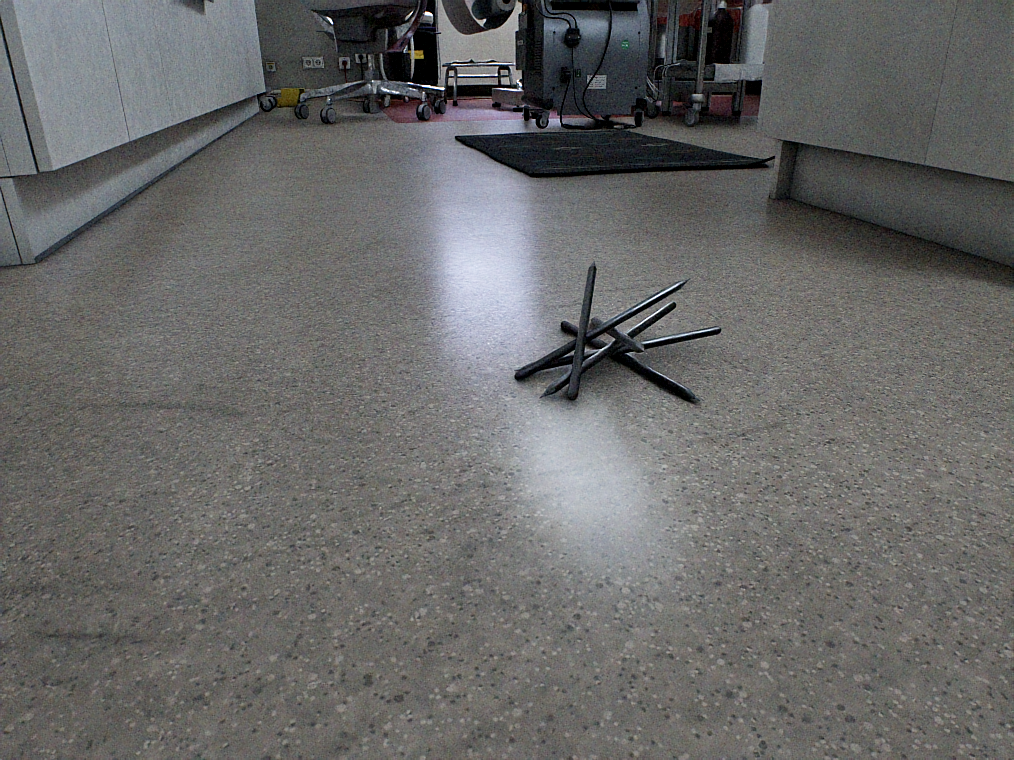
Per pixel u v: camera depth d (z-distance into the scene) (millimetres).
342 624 284
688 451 408
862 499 360
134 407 468
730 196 1186
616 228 957
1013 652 262
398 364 531
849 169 1017
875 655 263
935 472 382
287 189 1304
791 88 1080
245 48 2953
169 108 1429
